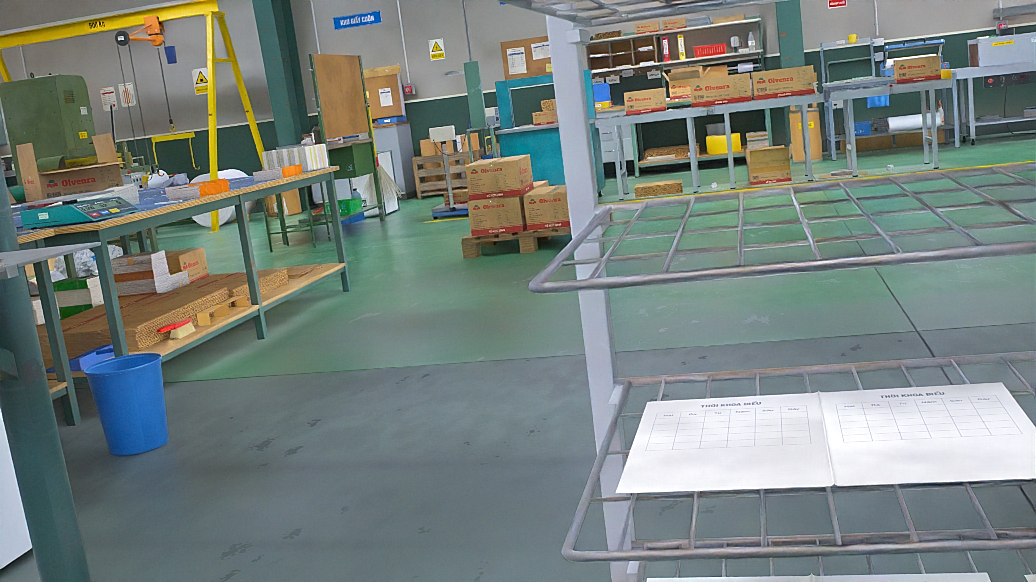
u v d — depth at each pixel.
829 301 4.451
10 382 1.246
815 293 4.639
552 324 4.693
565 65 1.114
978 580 1.005
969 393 0.959
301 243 9.224
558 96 1.122
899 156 10.216
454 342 4.582
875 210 6.875
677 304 4.777
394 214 10.798
